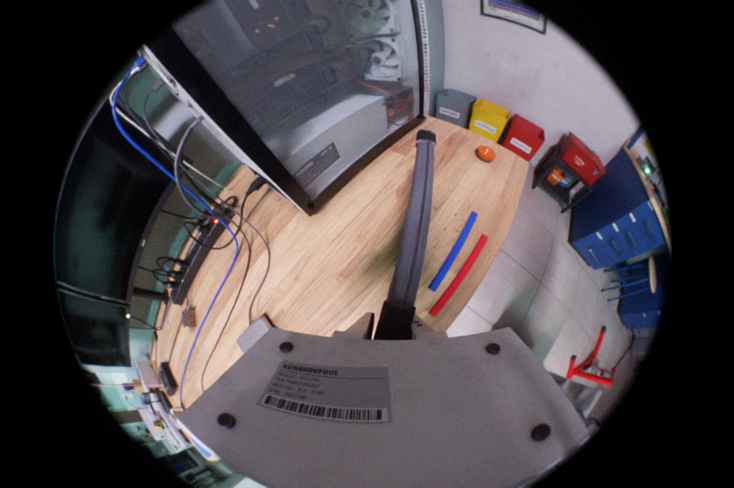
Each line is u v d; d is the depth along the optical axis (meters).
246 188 0.391
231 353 0.246
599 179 0.355
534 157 0.892
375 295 0.239
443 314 0.210
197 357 0.256
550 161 0.770
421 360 0.051
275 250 0.299
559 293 0.648
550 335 0.576
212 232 0.328
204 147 0.321
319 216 0.302
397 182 0.294
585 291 0.548
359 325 0.100
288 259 0.286
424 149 0.134
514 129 0.683
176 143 0.232
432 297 0.222
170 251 0.392
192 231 0.410
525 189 0.942
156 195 0.193
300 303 0.256
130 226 0.152
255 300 0.274
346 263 0.263
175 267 0.385
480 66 0.523
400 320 0.092
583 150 0.315
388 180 0.299
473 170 0.273
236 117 0.098
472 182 0.266
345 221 0.288
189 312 0.281
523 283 0.764
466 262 0.225
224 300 0.290
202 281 0.324
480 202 0.250
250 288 0.284
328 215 0.299
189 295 0.324
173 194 0.317
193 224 0.284
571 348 0.449
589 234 0.467
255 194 0.370
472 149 0.291
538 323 0.643
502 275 0.819
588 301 0.507
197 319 0.292
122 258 0.144
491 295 0.801
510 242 0.865
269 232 0.316
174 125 0.189
